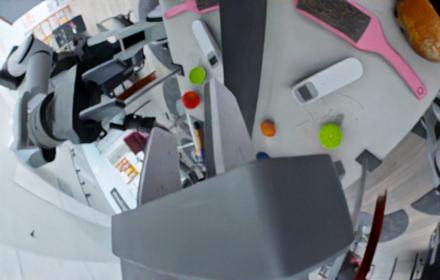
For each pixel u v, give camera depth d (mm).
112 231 68
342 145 267
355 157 255
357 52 131
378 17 64
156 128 105
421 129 311
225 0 121
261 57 263
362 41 106
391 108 135
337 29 121
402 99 109
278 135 397
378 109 159
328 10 108
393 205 810
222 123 59
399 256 864
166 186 94
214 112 61
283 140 397
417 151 446
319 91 204
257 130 443
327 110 247
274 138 416
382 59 104
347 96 196
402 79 92
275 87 300
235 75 232
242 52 209
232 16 146
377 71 123
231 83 236
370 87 150
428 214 407
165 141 108
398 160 629
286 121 346
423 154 400
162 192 90
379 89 138
